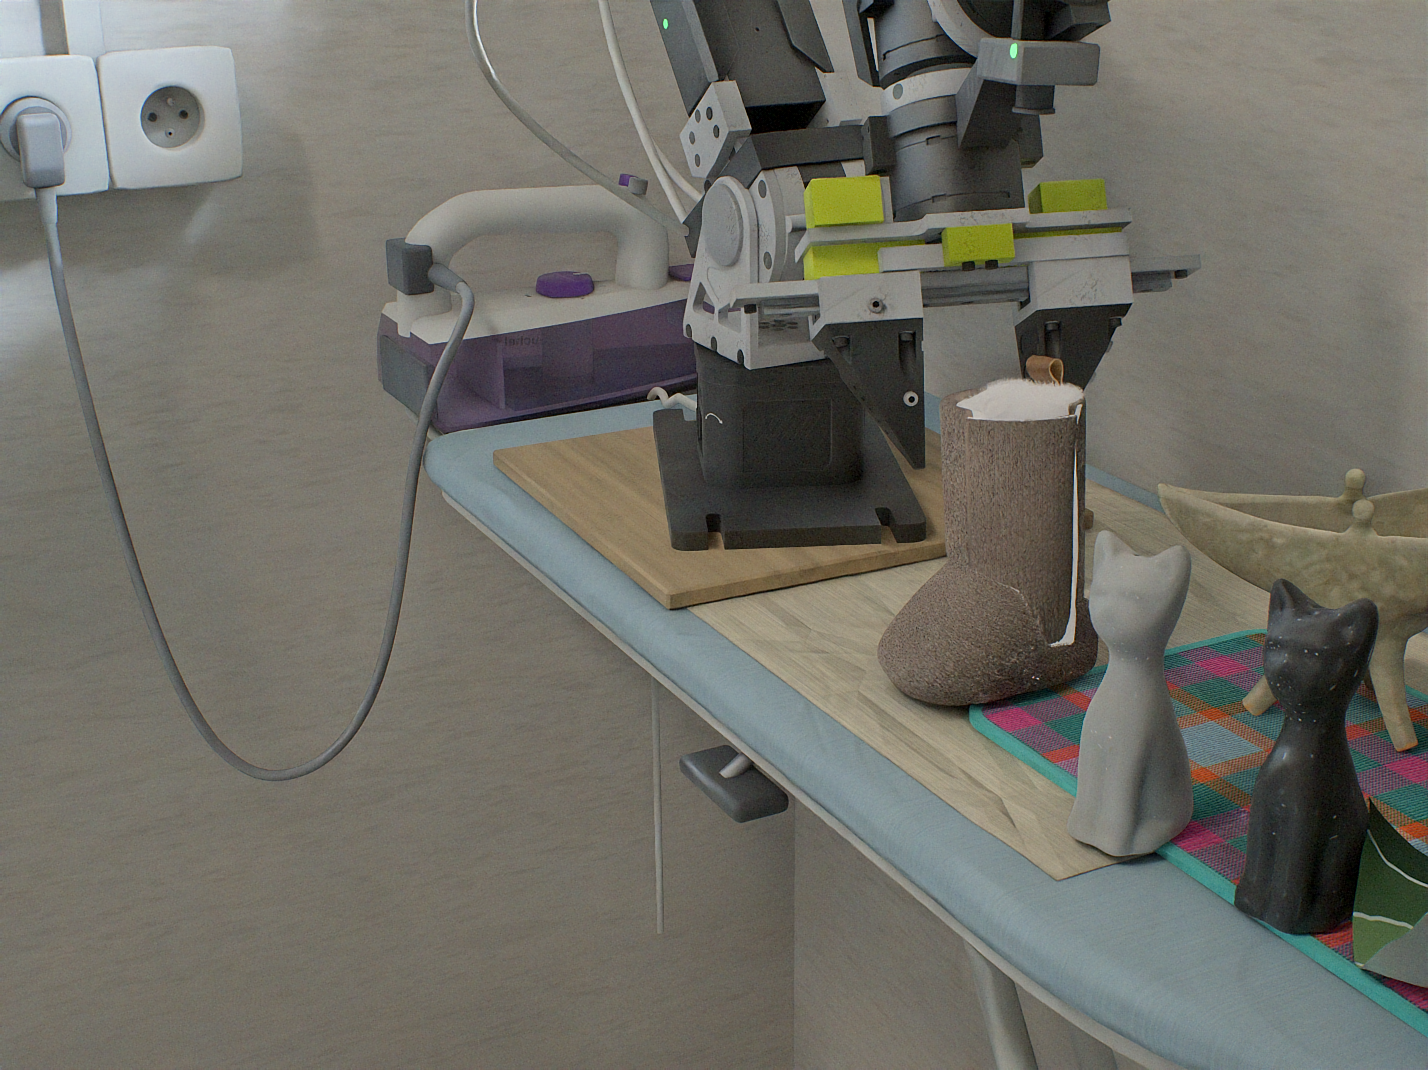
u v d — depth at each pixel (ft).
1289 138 3.263
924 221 2.692
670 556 3.154
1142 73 3.564
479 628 4.731
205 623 4.404
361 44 4.165
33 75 3.760
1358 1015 2.008
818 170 3.185
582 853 5.075
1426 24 2.967
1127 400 3.764
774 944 5.473
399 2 4.174
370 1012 4.925
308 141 4.176
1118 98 3.636
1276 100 3.275
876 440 3.606
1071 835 2.325
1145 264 2.778
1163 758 2.273
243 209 4.157
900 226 2.711
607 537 3.239
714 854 5.277
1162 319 3.631
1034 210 2.856
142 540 4.278
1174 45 3.475
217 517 4.340
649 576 3.077
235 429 4.297
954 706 2.699
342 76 4.167
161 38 3.973
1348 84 3.127
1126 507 3.443
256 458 4.340
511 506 3.501
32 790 4.337
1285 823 2.102
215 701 4.473
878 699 2.720
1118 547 2.261
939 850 2.343
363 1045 4.946
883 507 3.266
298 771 4.115
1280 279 3.338
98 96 3.830
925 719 2.660
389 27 4.181
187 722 4.457
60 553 4.203
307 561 4.472
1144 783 2.276
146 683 4.383
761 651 2.878
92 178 3.869
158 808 4.490
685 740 5.116
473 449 3.805
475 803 4.879
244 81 4.076
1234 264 3.433
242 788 4.572
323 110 4.171
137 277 4.098
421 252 3.971
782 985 5.534
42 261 4.000
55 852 4.407
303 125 4.161
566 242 4.524
